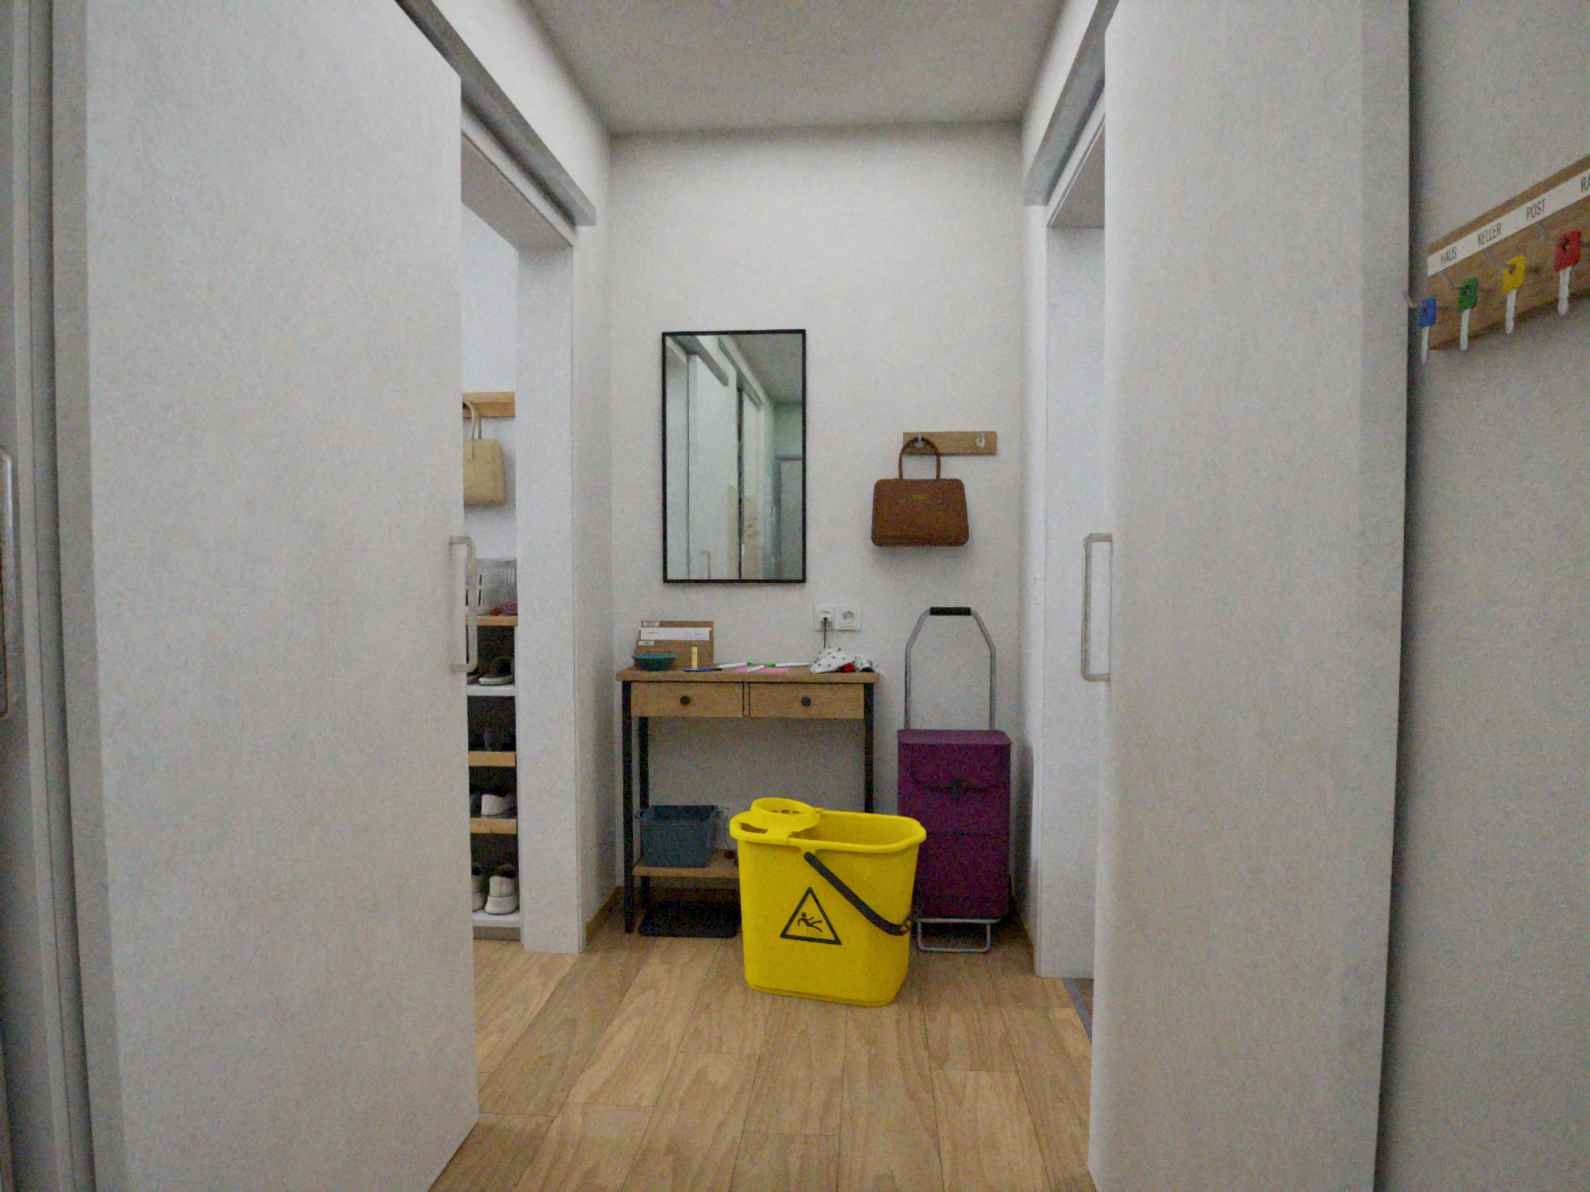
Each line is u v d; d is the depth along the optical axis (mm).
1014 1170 1867
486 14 2181
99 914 1031
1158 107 1428
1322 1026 899
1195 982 1261
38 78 988
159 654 1108
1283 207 993
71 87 986
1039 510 2814
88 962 1035
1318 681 919
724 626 3296
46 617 1015
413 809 1744
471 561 1890
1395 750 852
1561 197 635
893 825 2813
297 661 1385
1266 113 1032
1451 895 792
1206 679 1233
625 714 3054
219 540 1213
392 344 1658
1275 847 1015
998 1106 2094
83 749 1022
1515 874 711
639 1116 2059
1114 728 1704
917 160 3169
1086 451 2670
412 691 1741
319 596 1441
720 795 3327
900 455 3152
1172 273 1371
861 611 3259
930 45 2671
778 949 2633
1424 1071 825
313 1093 1415
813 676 2990
